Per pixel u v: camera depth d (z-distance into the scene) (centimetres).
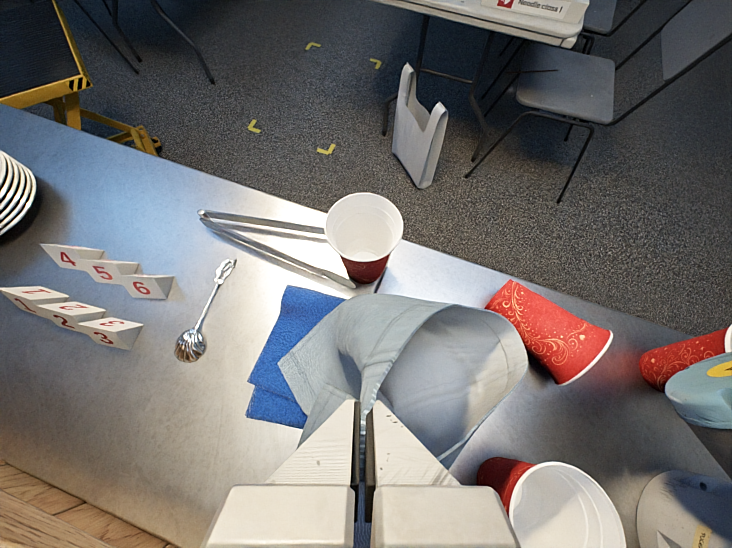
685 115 181.0
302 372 33.2
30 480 29.5
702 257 143.9
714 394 19.0
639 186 159.5
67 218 41.3
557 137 171.9
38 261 38.8
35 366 33.9
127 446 31.1
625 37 209.6
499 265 139.7
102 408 32.4
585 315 37.8
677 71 98.5
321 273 37.0
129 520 28.8
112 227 41.0
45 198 42.5
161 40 196.3
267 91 180.7
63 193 42.9
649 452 32.1
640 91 188.4
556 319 30.9
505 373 26.8
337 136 168.2
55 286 37.6
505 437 32.3
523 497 29.9
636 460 31.8
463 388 29.5
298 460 6.6
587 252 143.5
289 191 153.0
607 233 147.8
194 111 172.8
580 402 33.8
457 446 15.0
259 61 191.0
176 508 29.3
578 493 23.5
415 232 145.4
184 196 43.2
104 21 202.2
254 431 31.9
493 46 202.6
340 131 169.7
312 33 203.3
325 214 42.6
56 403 32.5
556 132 173.4
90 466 30.4
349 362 22.4
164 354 34.7
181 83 181.4
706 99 186.8
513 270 138.9
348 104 178.2
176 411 32.5
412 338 32.6
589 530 22.6
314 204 150.3
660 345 36.6
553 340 30.4
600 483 30.9
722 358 22.9
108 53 190.0
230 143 164.3
